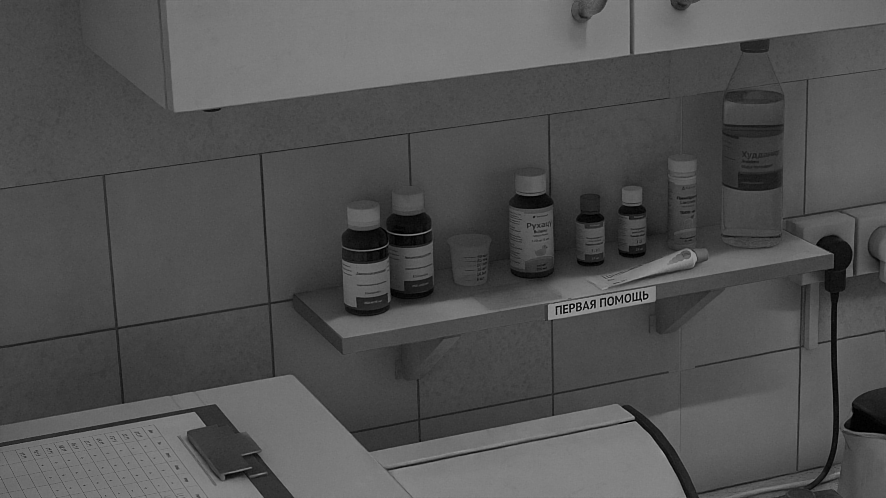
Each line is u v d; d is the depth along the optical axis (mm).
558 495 1893
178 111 1547
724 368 2186
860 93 2157
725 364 2185
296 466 1667
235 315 1943
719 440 2210
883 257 2162
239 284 1935
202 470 1656
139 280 1894
